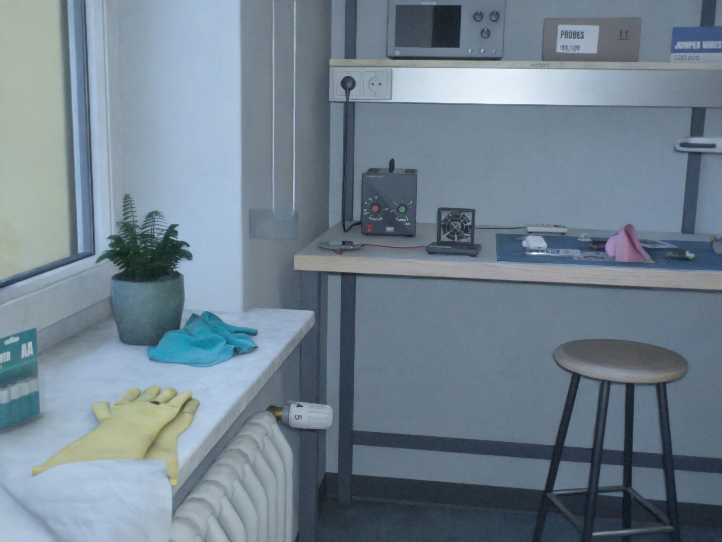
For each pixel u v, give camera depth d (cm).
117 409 110.2
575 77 219.7
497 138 249.6
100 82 155.0
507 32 244.1
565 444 262.7
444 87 224.9
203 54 162.2
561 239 226.3
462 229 203.0
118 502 86.6
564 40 221.2
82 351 140.6
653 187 245.6
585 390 258.8
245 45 164.0
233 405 117.2
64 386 123.0
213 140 164.8
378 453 272.3
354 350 264.9
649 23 238.1
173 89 164.2
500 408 263.7
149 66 164.1
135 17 162.9
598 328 255.0
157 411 109.2
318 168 241.1
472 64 222.9
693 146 188.3
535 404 261.9
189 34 161.9
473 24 226.0
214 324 146.6
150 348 139.8
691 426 256.0
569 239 226.6
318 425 159.4
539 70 220.7
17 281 134.2
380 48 250.1
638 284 185.8
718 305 248.7
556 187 249.6
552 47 222.1
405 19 227.7
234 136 164.1
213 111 163.8
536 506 267.1
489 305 258.6
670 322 251.5
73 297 145.9
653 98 217.8
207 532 117.5
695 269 186.8
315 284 200.1
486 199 253.2
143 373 129.6
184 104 164.4
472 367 262.8
